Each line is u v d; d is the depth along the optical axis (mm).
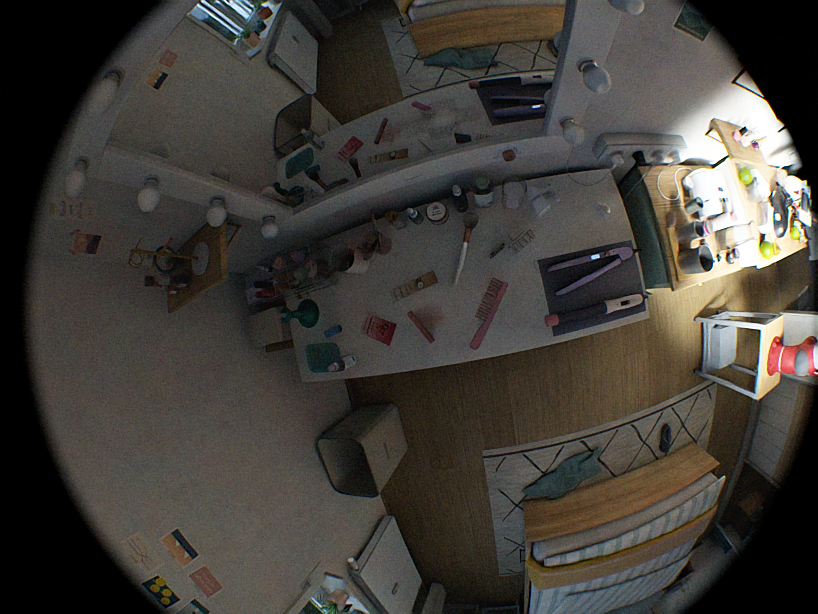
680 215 542
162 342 560
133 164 167
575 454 1317
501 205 706
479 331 725
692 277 539
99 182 150
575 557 779
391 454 1345
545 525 1085
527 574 994
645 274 740
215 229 482
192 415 606
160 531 260
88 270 280
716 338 876
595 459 1210
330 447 1261
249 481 729
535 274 688
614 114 369
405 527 1628
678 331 1133
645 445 1175
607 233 627
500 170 652
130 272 453
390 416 1469
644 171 573
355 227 822
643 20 97
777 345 351
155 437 429
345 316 835
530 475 1391
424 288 764
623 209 607
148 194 212
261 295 727
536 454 1384
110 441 255
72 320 212
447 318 753
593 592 678
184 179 275
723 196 403
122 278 420
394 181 543
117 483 210
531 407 1402
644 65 194
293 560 697
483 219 720
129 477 266
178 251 545
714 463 690
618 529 795
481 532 1475
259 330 906
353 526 1199
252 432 847
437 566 1569
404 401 1596
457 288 744
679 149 392
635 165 489
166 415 502
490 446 1464
